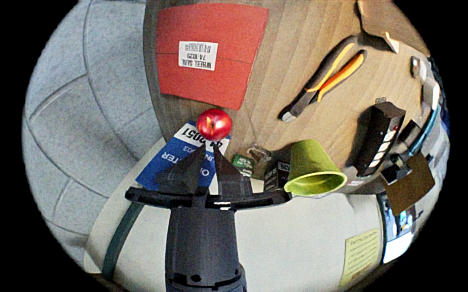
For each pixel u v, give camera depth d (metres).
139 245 0.147
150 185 0.132
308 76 0.144
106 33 0.084
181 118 0.272
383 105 0.107
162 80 0.162
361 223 0.249
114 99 0.205
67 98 0.070
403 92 0.070
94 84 0.131
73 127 0.102
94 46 0.079
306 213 0.323
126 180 0.288
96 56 0.100
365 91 0.120
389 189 0.195
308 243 0.226
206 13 0.083
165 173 0.081
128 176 0.302
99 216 0.146
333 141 0.212
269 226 0.281
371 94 0.118
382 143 0.121
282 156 0.286
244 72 0.132
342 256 0.142
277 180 0.247
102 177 0.198
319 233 0.253
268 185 0.278
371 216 0.264
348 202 0.358
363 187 0.326
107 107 0.191
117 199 0.225
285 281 0.114
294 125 0.213
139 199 0.077
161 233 0.204
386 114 0.094
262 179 0.402
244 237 0.247
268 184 0.281
